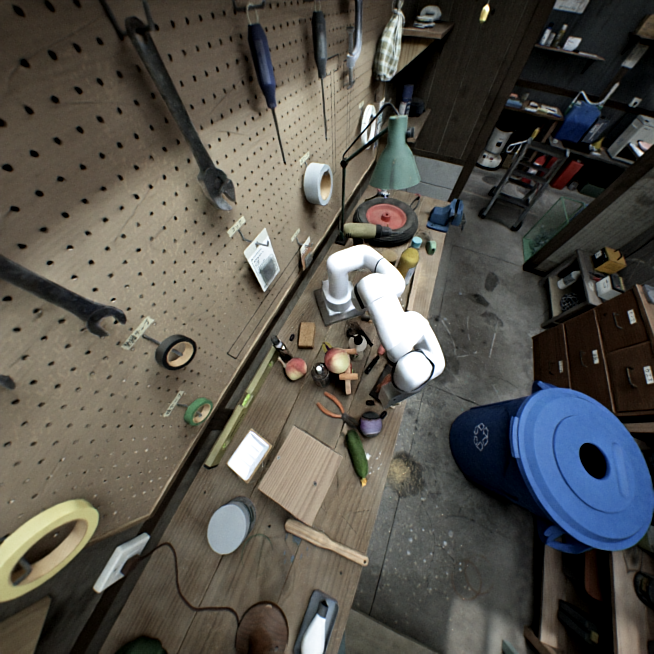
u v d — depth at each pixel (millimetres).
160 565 535
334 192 837
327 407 740
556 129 2619
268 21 316
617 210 1417
